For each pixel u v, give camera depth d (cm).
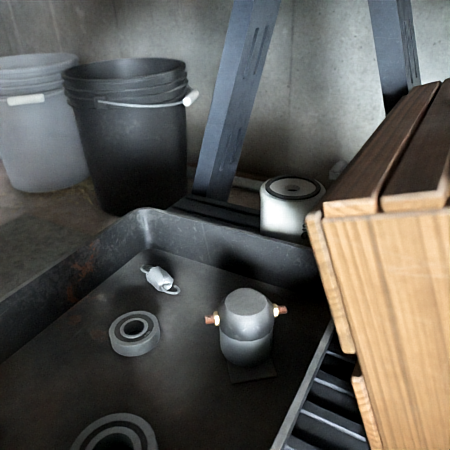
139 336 38.3
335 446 30.7
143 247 52.5
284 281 44.6
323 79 106.3
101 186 108.3
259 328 33.8
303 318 41.3
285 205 44.8
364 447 30.5
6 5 156.5
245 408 32.8
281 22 105.5
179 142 107.4
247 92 62.7
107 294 45.7
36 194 126.5
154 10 123.6
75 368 37.0
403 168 22.7
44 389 35.2
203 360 37.2
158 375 36.0
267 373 35.4
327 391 34.8
